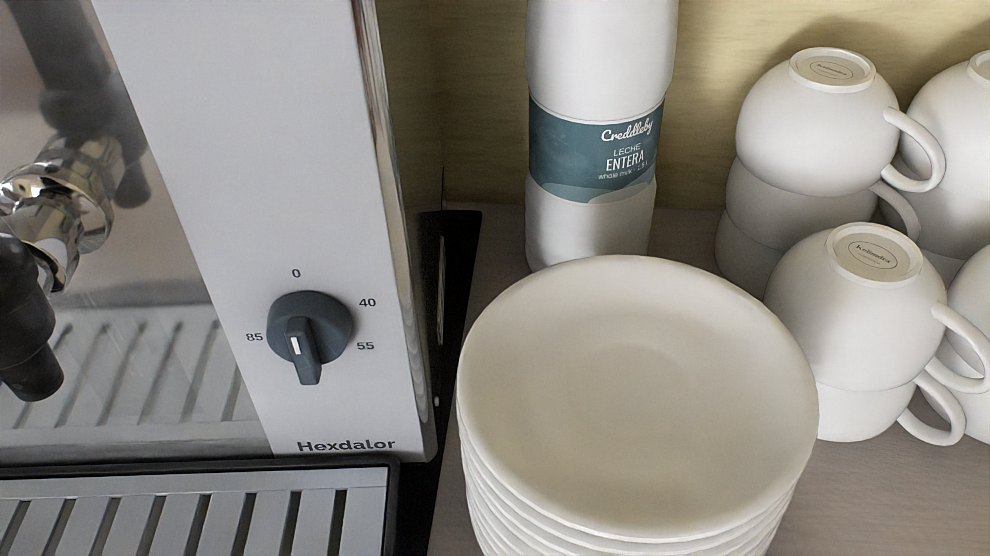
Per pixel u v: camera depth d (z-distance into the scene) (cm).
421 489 44.1
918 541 41.4
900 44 52.9
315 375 34.2
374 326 35.7
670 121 58.5
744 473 32.0
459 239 59.3
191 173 29.6
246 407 39.9
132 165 29.4
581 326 38.7
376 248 32.4
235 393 39.1
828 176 46.1
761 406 34.6
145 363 37.4
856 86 44.8
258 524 39.8
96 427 40.8
